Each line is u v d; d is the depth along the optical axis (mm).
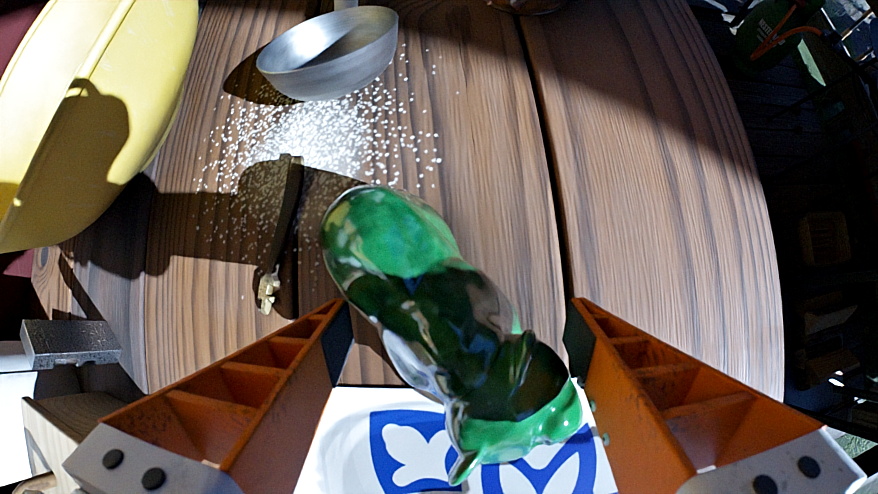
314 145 161
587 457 117
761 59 853
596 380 73
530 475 119
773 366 108
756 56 696
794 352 786
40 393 131
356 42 166
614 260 131
